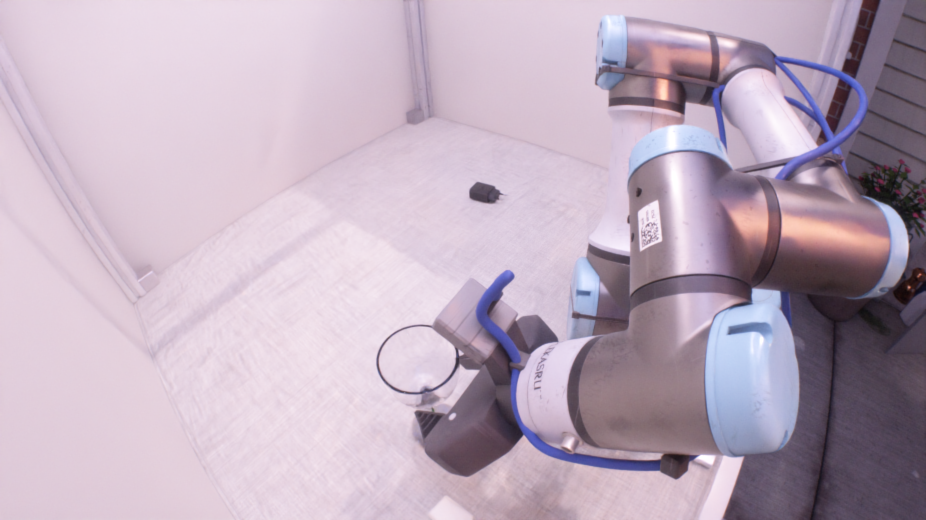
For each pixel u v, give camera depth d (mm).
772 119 214
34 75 341
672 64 278
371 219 768
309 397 475
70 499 124
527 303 588
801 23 427
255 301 610
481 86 975
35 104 359
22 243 236
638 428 141
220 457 396
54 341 218
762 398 99
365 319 577
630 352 157
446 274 643
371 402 471
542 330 286
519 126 975
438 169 901
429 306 593
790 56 471
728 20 513
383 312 587
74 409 190
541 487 379
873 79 1010
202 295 623
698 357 124
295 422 445
